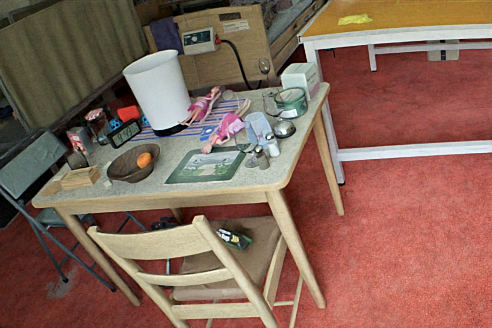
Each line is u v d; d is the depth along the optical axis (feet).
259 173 4.049
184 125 4.778
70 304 5.214
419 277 6.116
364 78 11.540
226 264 3.366
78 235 4.245
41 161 4.691
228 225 4.672
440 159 8.414
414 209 7.262
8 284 5.345
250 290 3.687
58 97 5.484
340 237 6.713
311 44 5.899
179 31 8.151
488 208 7.298
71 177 3.804
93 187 3.870
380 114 9.863
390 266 6.266
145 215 7.008
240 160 4.212
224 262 3.340
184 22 8.036
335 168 7.471
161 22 7.861
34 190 7.593
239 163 4.168
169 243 2.945
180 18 7.934
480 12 6.504
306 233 6.765
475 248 6.577
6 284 5.339
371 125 9.466
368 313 5.596
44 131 5.228
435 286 5.993
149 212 7.080
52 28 5.161
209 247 3.147
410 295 5.859
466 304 5.758
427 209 7.266
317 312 5.565
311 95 5.314
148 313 5.281
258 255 4.316
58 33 5.308
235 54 8.592
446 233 6.824
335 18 6.476
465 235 6.794
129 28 7.277
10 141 4.966
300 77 5.071
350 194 7.560
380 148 7.405
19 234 6.390
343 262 6.300
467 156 8.498
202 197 4.127
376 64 11.848
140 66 4.446
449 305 5.741
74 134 4.205
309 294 5.800
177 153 4.383
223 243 3.255
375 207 7.292
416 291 5.916
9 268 5.642
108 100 10.814
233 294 3.937
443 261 6.363
